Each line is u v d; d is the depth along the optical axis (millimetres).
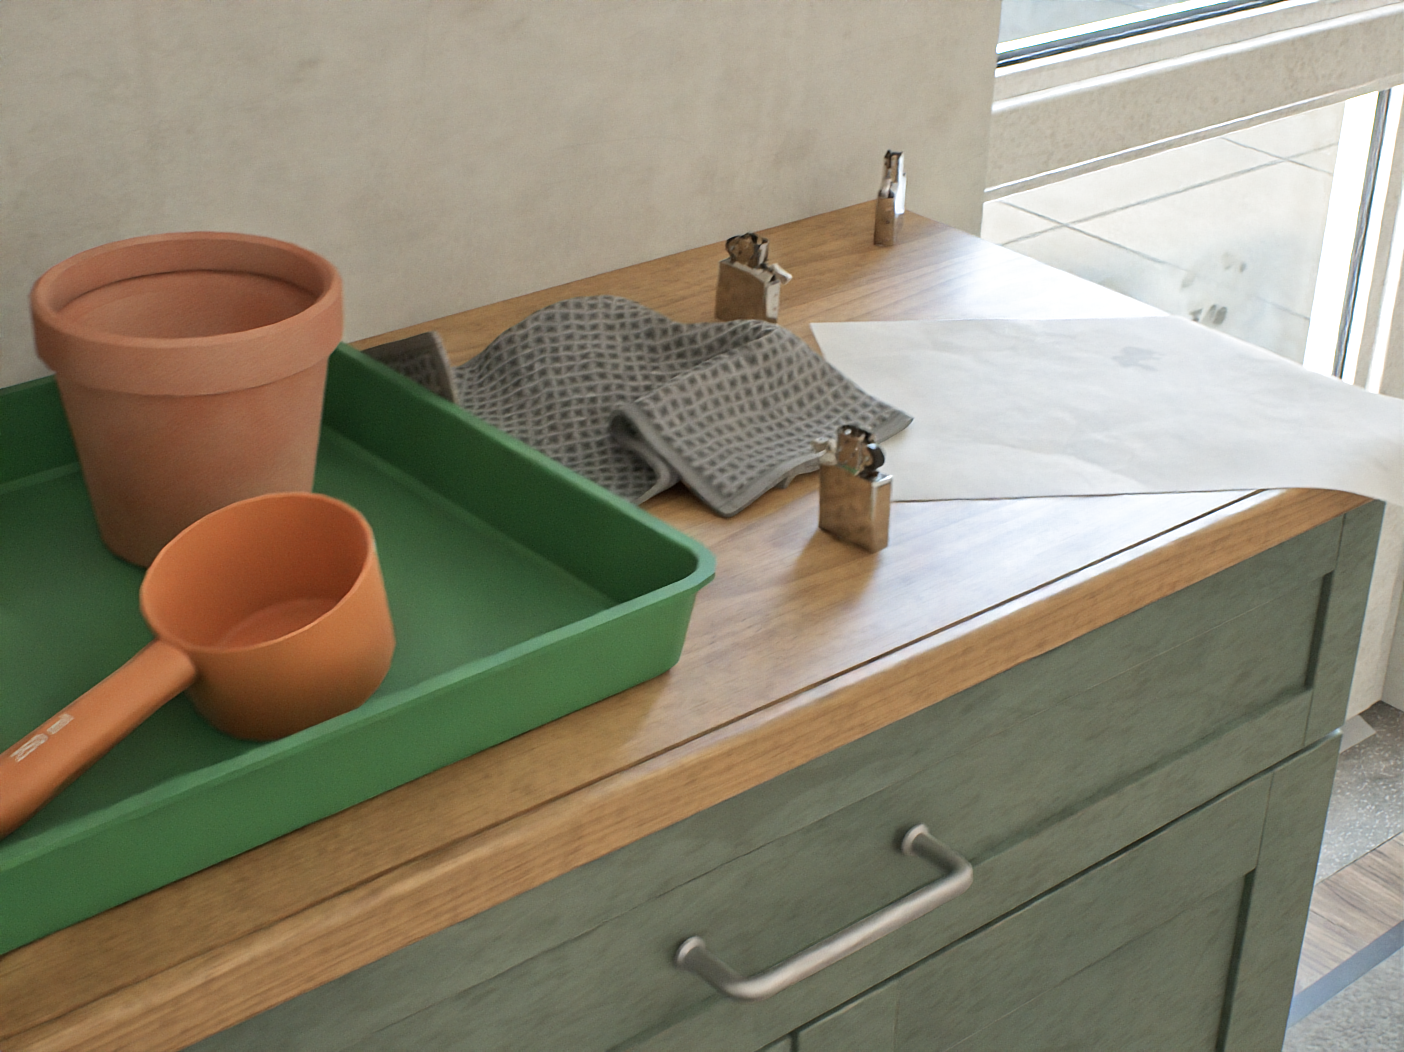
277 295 999
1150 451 1106
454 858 798
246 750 849
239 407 922
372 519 1016
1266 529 1069
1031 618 970
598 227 1282
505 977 863
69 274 967
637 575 937
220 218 1119
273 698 832
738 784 882
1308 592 1156
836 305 1262
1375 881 2199
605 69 1242
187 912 766
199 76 1082
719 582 979
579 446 1077
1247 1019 1281
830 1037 1012
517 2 1187
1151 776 1110
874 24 1364
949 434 1114
